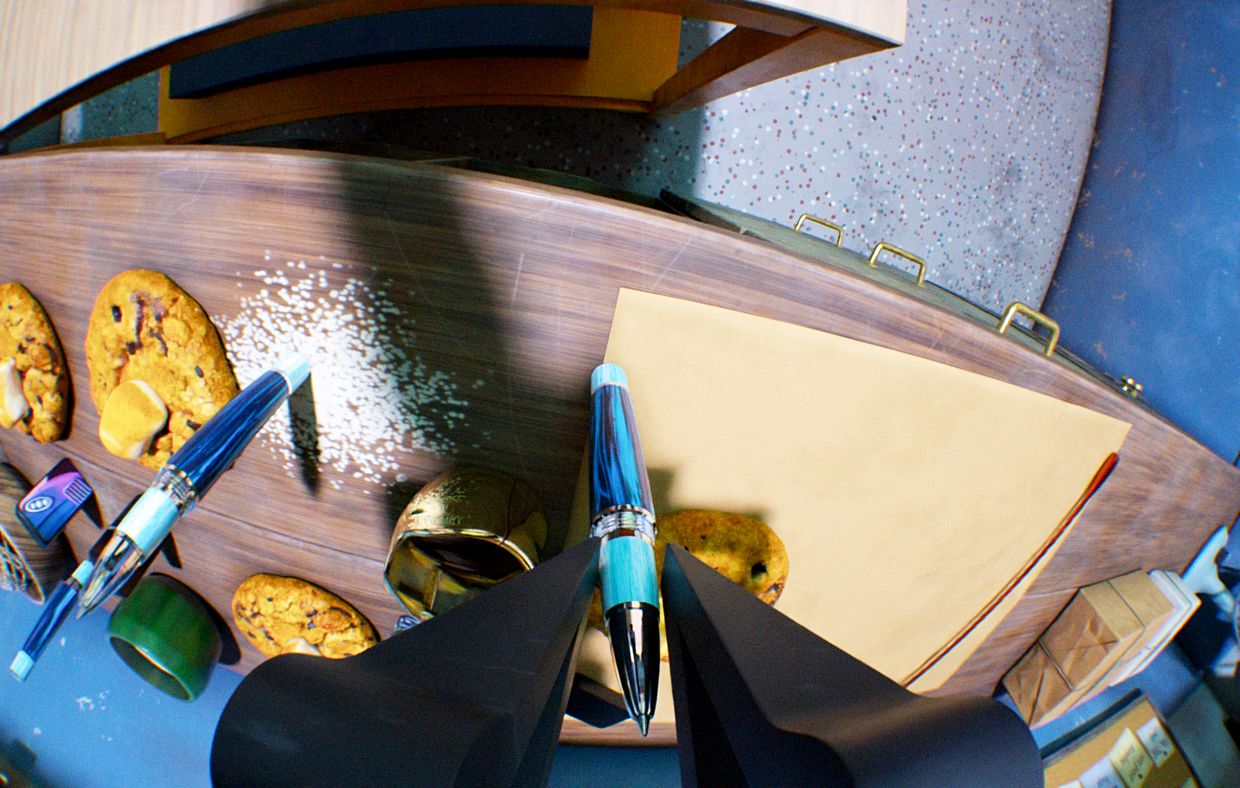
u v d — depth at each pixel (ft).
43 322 0.429
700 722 0.211
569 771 1.004
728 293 0.562
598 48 2.283
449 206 0.490
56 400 0.469
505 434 0.621
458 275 0.526
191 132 2.106
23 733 0.328
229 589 0.736
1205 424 1.883
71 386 0.509
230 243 0.469
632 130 2.944
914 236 3.385
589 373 0.593
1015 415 0.691
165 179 0.414
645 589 0.290
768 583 0.702
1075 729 1.179
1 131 0.367
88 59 0.392
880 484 0.718
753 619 0.209
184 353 0.465
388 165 0.467
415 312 0.539
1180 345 2.171
